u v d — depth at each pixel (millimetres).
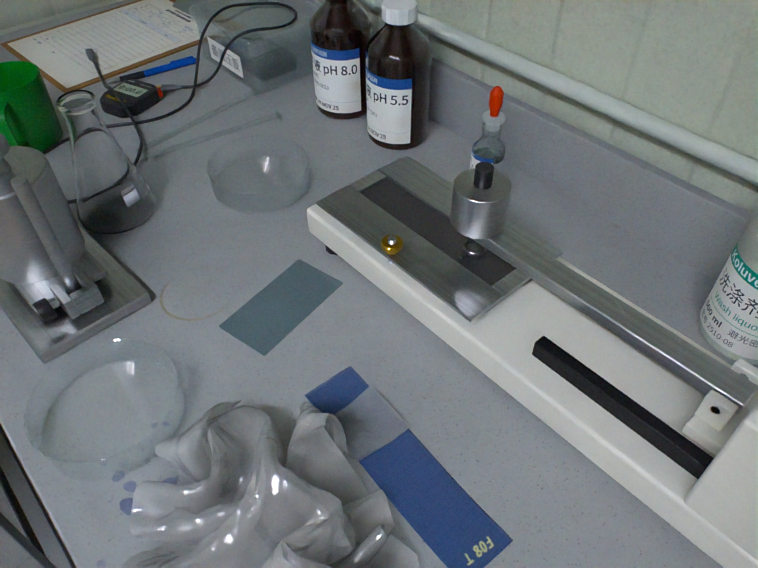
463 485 484
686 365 444
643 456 452
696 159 633
